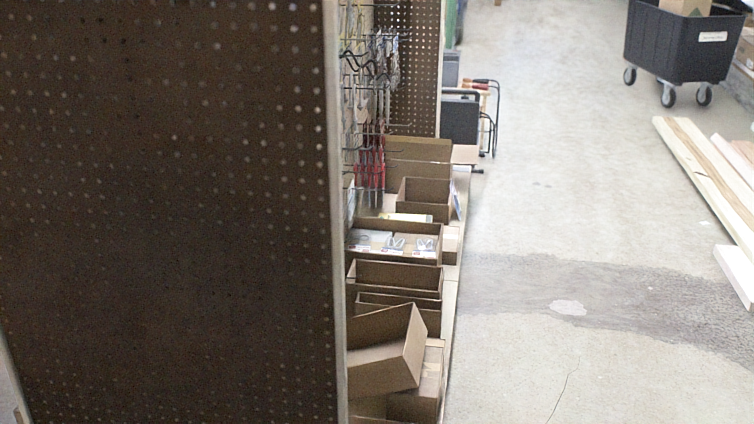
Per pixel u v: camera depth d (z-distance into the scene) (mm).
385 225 1968
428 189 2377
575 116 3692
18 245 1011
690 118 3670
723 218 2459
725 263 2222
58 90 875
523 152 3202
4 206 981
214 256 956
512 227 2511
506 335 1916
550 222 2549
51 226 983
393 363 1326
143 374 1093
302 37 785
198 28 803
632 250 2359
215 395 1086
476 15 6418
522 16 6382
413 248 1877
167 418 1132
